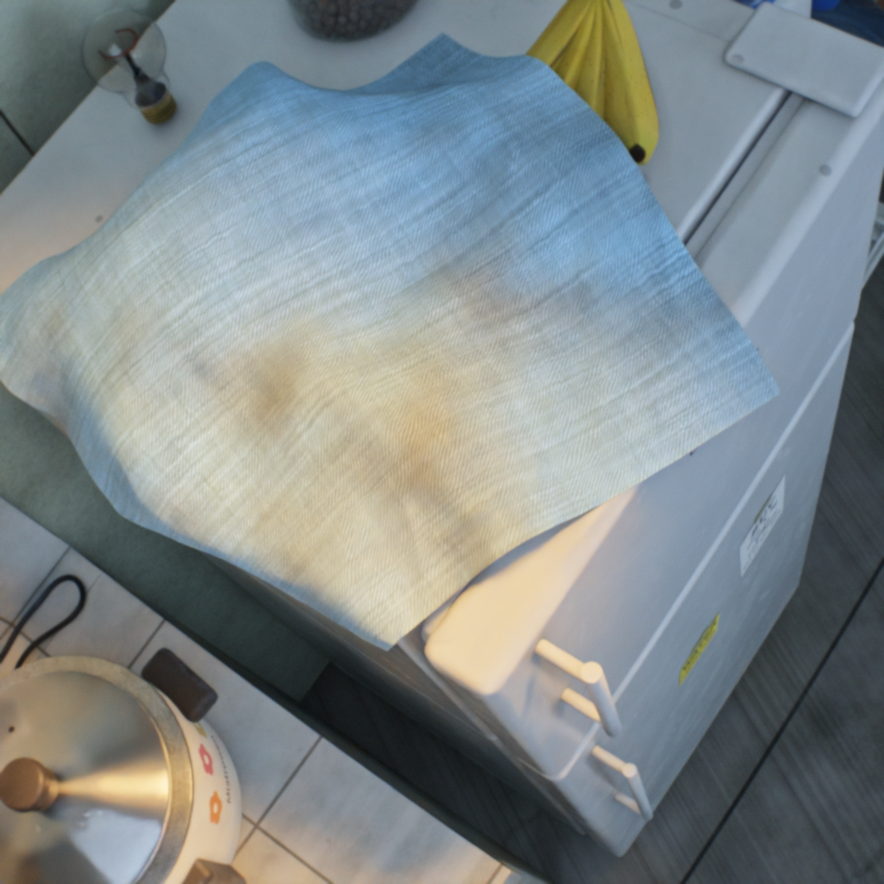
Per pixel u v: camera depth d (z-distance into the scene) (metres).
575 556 0.686
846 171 0.762
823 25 0.780
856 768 1.715
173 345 0.727
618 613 0.827
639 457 0.697
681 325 0.725
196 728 0.998
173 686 0.999
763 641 1.821
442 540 0.682
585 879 1.732
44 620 1.182
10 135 0.904
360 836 1.035
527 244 0.738
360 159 0.740
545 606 0.679
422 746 1.864
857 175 0.795
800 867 1.675
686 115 0.785
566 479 0.692
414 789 1.536
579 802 1.115
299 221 0.737
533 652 0.691
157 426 0.728
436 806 1.450
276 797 1.064
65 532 1.210
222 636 1.597
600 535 0.692
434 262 0.756
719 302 0.727
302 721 1.107
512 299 0.739
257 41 0.892
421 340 0.724
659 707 1.215
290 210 0.734
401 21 0.870
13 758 0.934
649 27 0.822
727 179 0.775
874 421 1.924
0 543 1.115
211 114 0.769
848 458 1.909
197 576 1.469
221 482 0.733
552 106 0.750
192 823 0.927
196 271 0.722
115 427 0.732
